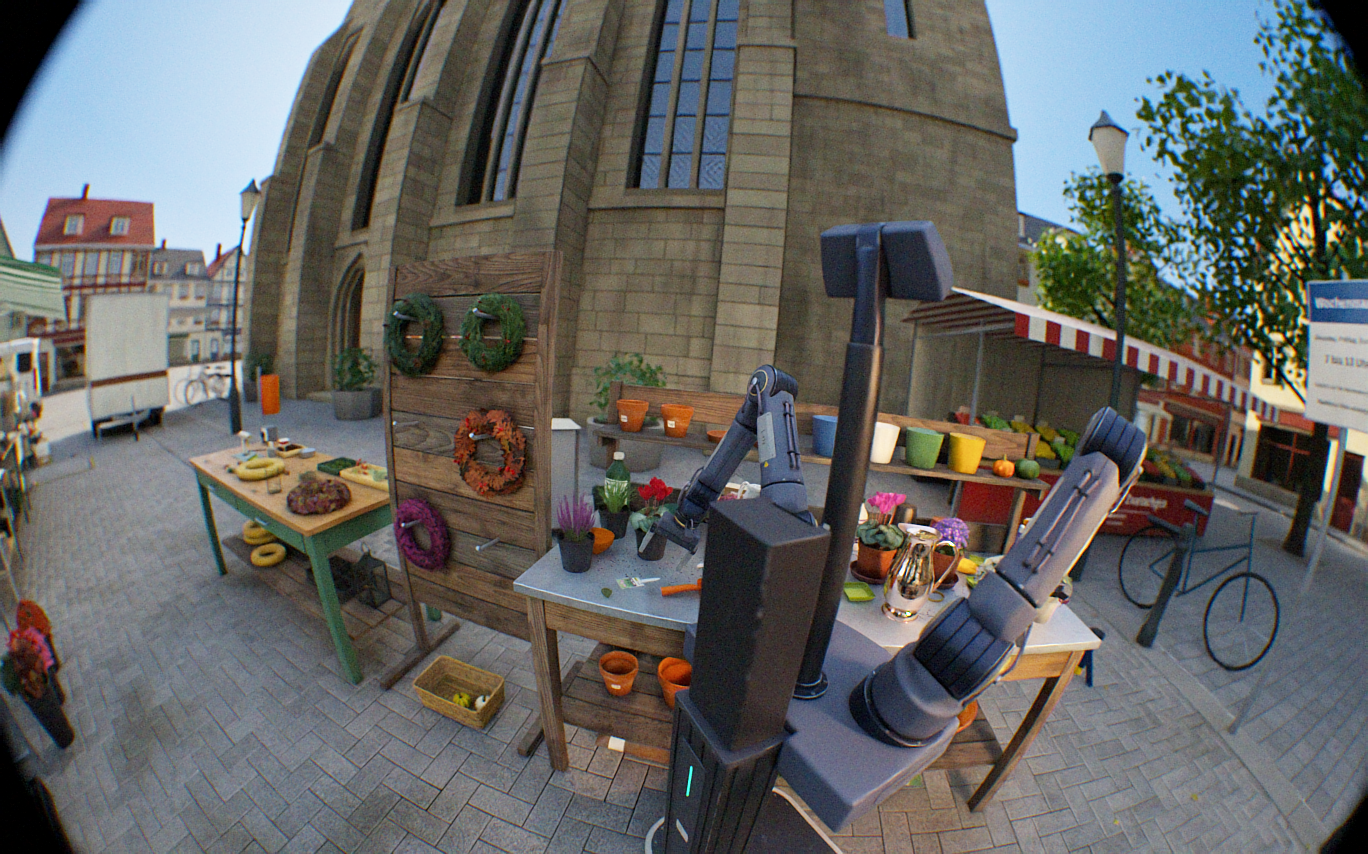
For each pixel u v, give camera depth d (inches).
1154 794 27.34
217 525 81.48
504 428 50.86
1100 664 66.51
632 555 51.17
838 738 19.78
